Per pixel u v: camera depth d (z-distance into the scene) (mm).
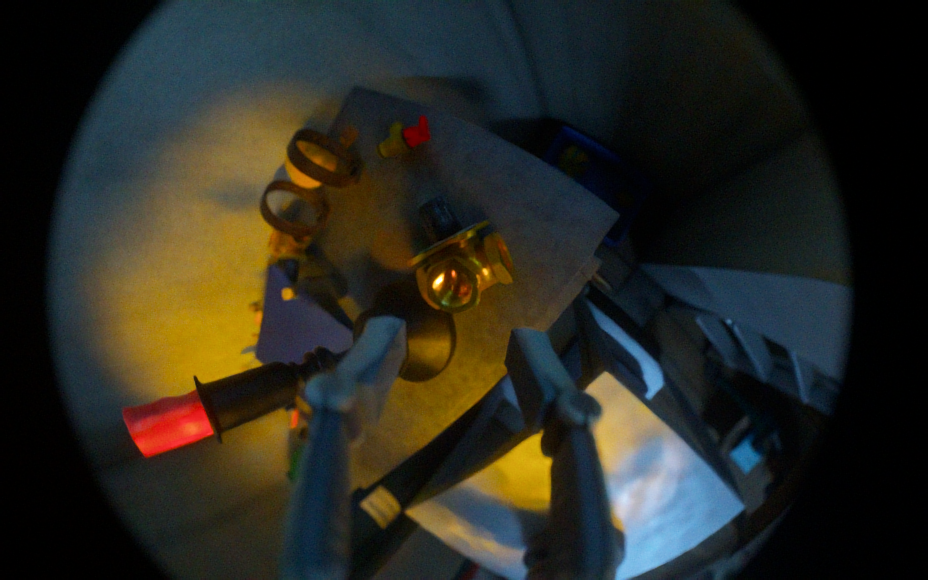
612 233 914
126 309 170
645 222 838
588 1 206
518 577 314
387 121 296
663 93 317
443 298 213
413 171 284
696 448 190
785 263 99
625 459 224
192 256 284
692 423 415
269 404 126
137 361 212
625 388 227
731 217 283
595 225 200
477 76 514
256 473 550
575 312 669
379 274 324
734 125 187
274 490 545
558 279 222
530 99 759
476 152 245
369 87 359
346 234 348
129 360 188
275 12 128
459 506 359
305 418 504
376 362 59
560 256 219
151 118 91
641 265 833
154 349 257
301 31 186
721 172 342
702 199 479
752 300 211
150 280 213
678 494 172
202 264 312
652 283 850
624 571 187
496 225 245
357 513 539
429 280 206
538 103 818
